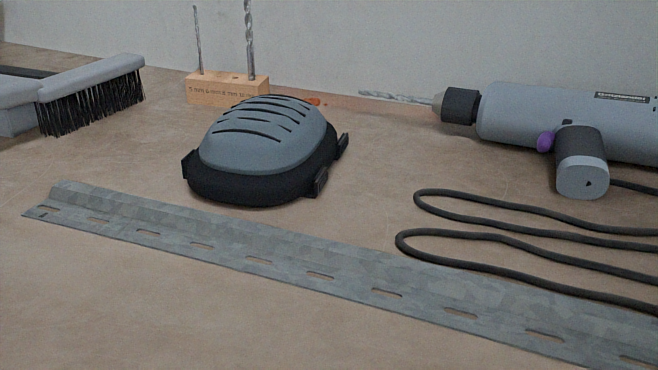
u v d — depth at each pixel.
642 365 0.400
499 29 0.718
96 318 0.441
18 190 0.607
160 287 0.470
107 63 0.763
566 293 0.457
